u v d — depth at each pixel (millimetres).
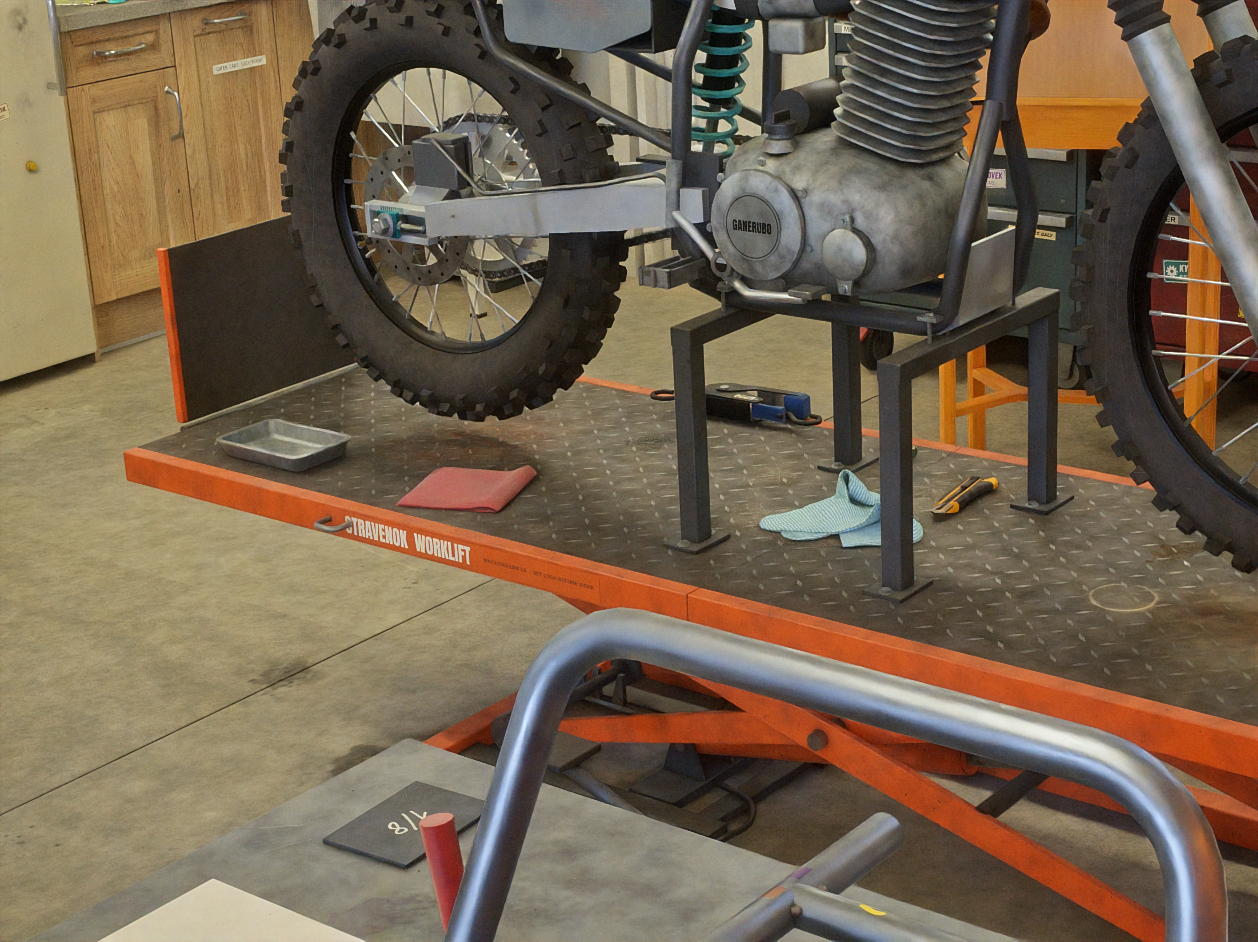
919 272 2958
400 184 3532
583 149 3345
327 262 3727
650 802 3481
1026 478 3374
